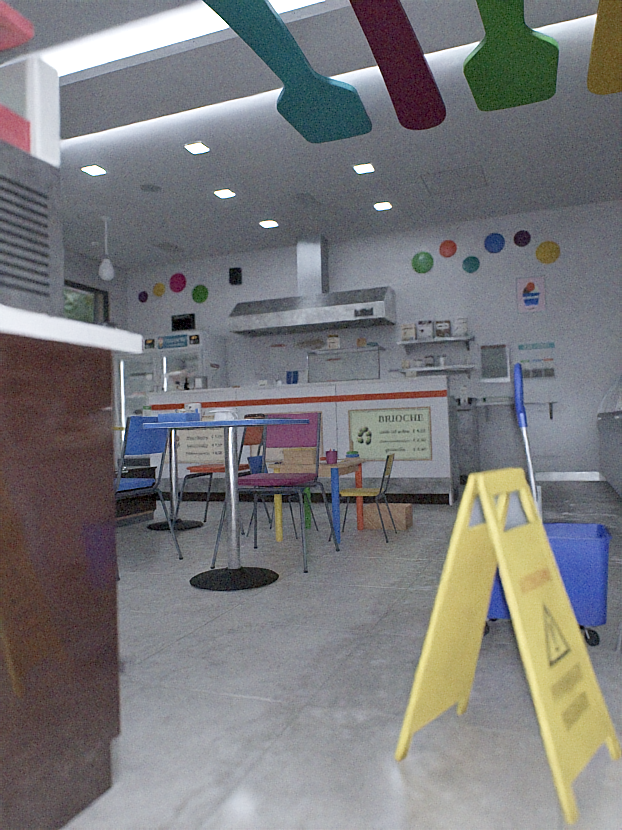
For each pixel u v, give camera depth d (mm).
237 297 8905
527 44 3956
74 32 4038
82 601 1210
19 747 1056
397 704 1607
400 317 8076
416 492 5577
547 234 7467
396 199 6979
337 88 4405
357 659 1927
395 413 5653
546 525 2237
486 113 5093
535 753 1347
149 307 9423
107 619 1274
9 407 1066
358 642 2079
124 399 8854
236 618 2387
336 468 3859
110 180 6199
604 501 5397
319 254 8112
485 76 4303
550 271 7449
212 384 8504
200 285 9113
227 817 1159
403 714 1550
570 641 1318
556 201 7201
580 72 4529
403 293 8067
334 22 3757
